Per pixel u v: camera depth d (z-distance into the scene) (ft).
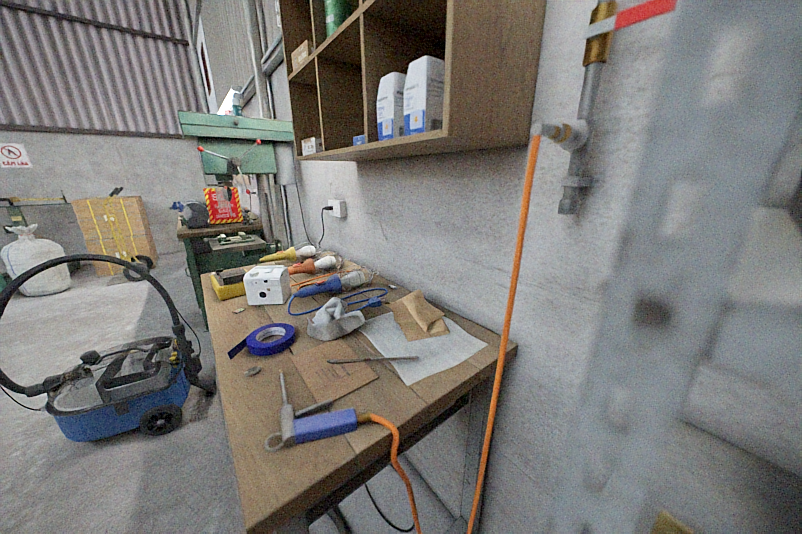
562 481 0.564
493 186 2.064
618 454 0.469
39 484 3.802
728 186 0.318
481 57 1.360
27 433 4.572
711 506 1.062
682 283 0.364
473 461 2.538
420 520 3.341
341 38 2.019
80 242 13.221
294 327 2.430
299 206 5.814
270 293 2.811
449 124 1.339
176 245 15.485
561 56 1.561
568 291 1.778
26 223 11.741
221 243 4.705
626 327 0.424
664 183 0.360
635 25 1.301
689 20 0.317
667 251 0.370
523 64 1.569
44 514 3.459
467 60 1.311
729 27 0.296
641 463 0.444
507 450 2.463
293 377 1.825
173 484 3.776
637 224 0.390
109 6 12.051
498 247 2.132
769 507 1.056
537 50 1.615
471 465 2.573
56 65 11.582
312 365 1.917
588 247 1.638
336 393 1.667
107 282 11.227
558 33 1.551
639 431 0.437
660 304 0.383
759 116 0.292
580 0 1.445
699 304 0.355
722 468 1.197
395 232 3.195
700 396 1.370
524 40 1.524
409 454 3.992
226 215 8.094
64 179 12.452
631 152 1.400
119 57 12.625
